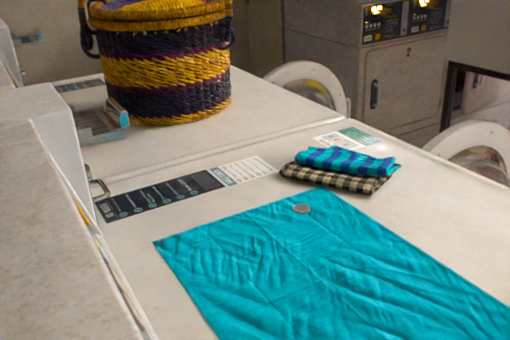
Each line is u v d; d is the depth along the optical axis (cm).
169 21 92.6
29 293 29.8
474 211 68.2
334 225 66.7
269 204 72.4
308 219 68.2
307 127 98.1
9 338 26.7
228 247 63.3
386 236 63.8
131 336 26.1
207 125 101.9
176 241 65.2
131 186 79.7
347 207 70.6
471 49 218.1
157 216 71.1
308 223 67.4
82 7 100.3
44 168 45.1
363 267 58.4
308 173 77.8
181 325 51.6
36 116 57.6
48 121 58.3
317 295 54.5
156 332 50.9
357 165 77.0
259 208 71.5
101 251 52.1
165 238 65.9
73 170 62.0
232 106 111.5
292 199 73.3
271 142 92.1
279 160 85.5
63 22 286.8
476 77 293.5
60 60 293.7
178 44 95.5
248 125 100.8
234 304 53.9
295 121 101.5
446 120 242.5
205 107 103.9
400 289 54.7
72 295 29.3
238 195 75.4
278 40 315.5
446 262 58.7
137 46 94.8
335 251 61.5
